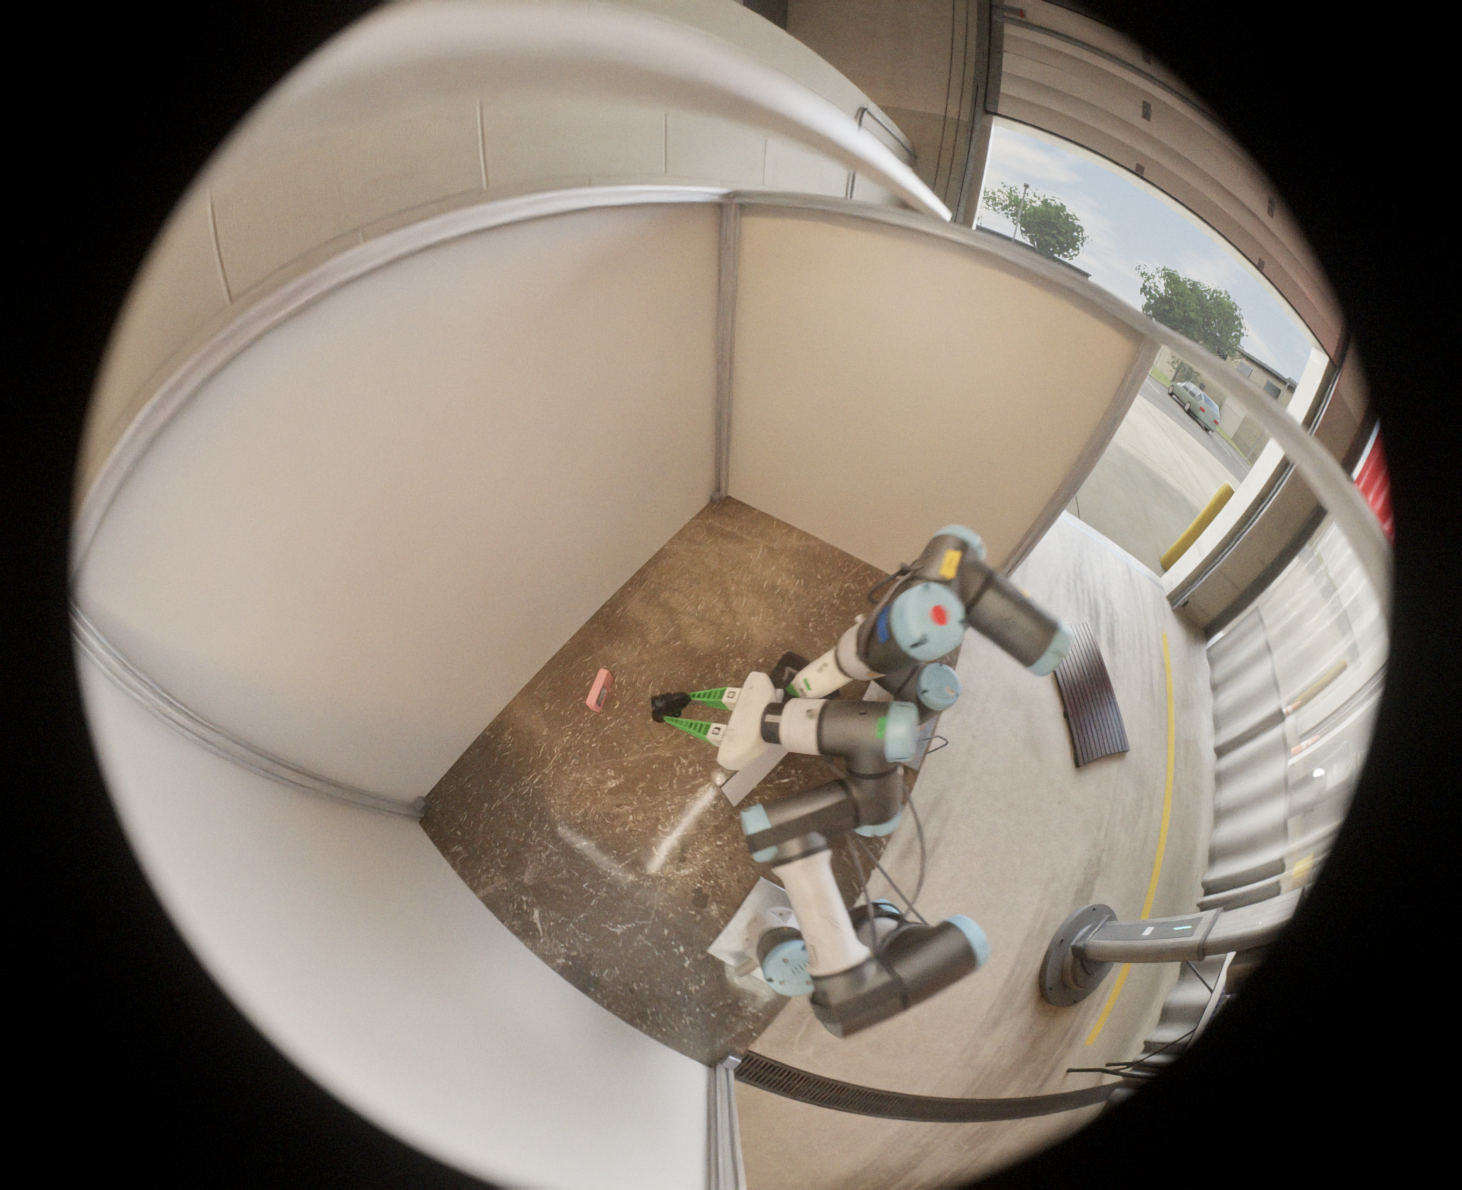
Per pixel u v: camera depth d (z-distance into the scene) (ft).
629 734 2.459
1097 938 1.875
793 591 3.272
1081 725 4.435
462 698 2.062
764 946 1.313
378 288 0.758
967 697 5.003
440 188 0.867
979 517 2.505
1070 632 0.906
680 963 1.509
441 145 0.695
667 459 2.944
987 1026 1.774
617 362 2.008
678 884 1.849
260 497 0.677
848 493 3.115
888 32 2.002
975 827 3.783
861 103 2.419
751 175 2.286
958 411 2.119
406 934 0.806
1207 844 2.225
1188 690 4.571
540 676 2.674
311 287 0.505
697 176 1.944
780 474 3.413
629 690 2.663
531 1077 0.429
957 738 4.612
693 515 3.774
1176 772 3.526
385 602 1.371
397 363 0.993
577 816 2.069
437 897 1.265
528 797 2.103
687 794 2.226
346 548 1.105
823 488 3.237
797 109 0.267
